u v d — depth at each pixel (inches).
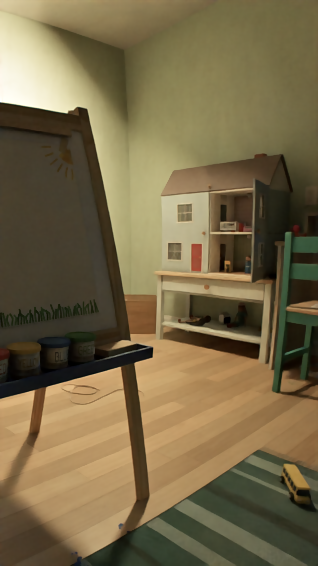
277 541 33.93
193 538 35.82
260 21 89.04
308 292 88.11
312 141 84.16
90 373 34.94
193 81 107.43
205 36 101.42
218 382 77.69
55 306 39.05
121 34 115.77
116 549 35.58
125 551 35.19
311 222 84.21
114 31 114.01
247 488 42.54
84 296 40.92
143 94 123.69
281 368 68.92
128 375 42.89
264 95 91.40
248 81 94.07
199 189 98.56
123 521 39.82
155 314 119.91
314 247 60.80
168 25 109.47
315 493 40.09
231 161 102.61
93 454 54.16
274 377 69.93
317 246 60.33
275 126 90.61
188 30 105.32
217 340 110.38
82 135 42.99
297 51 83.62
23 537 38.54
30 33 107.86
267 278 86.21
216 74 101.03
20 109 38.94
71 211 41.07
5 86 106.83
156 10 101.83
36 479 48.98
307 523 35.75
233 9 93.81
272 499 40.01
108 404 70.95
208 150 108.03
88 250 41.72
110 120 127.73
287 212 89.68
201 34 102.28
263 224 80.32
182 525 37.87
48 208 39.65
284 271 65.88
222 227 96.34
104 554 35.08
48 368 34.34
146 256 135.15
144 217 133.17
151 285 135.15
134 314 121.35
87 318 40.97
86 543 37.04
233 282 91.52
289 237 64.15
